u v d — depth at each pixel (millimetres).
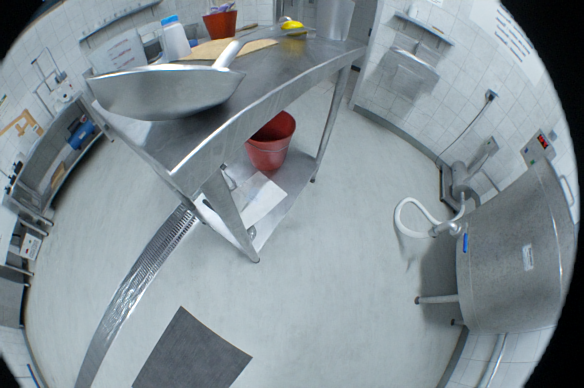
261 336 762
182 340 722
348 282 879
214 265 927
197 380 613
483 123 608
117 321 716
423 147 1295
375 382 578
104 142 1493
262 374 660
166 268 907
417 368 560
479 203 1016
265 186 908
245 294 862
